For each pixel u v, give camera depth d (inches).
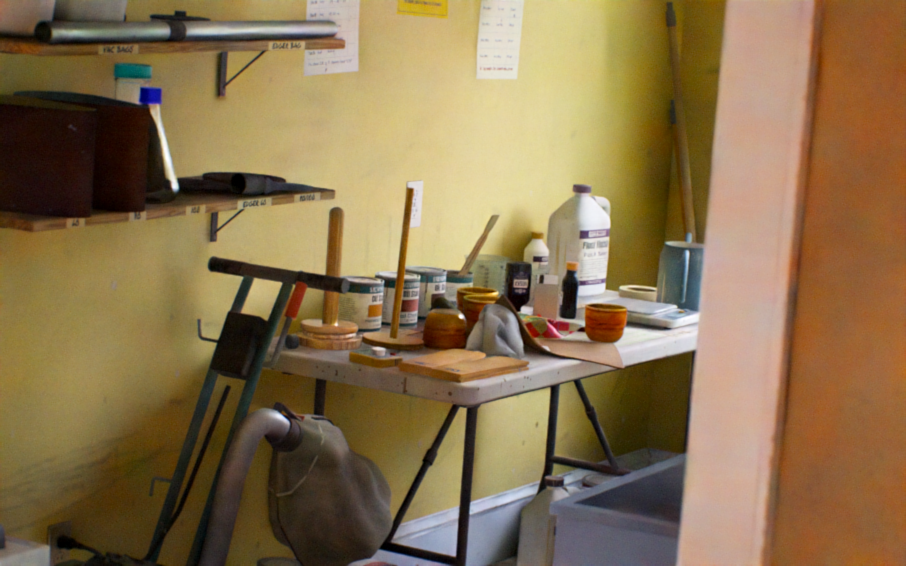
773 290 120.20
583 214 273.09
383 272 248.03
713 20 299.53
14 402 209.45
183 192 213.48
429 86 256.31
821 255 119.69
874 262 118.42
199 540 212.80
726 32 120.32
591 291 275.07
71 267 213.18
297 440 209.21
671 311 262.17
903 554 119.01
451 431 269.34
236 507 206.24
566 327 249.98
